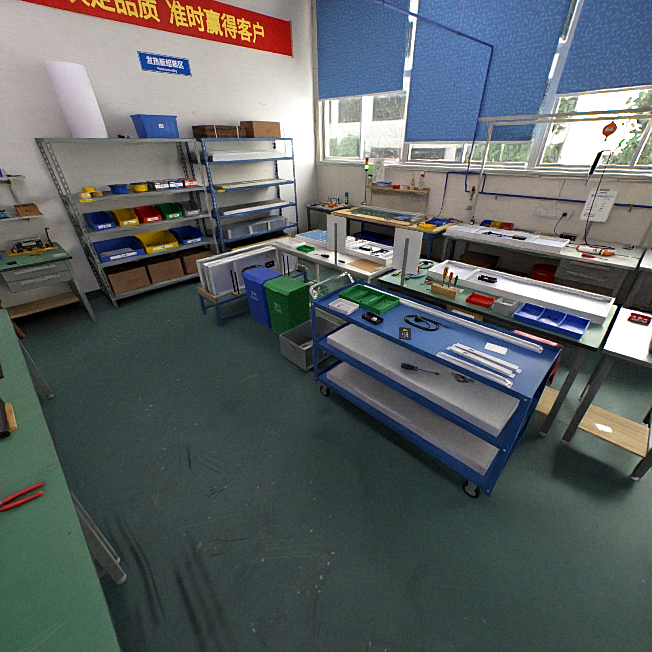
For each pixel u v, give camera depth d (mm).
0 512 1031
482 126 3855
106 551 1392
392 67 4325
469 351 1627
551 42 3203
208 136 4054
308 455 2092
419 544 1634
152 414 2423
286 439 2204
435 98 4098
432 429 1949
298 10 4750
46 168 3445
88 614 808
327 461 2051
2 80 3047
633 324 1974
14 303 3643
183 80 4034
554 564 1560
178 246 4265
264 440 2200
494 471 1579
